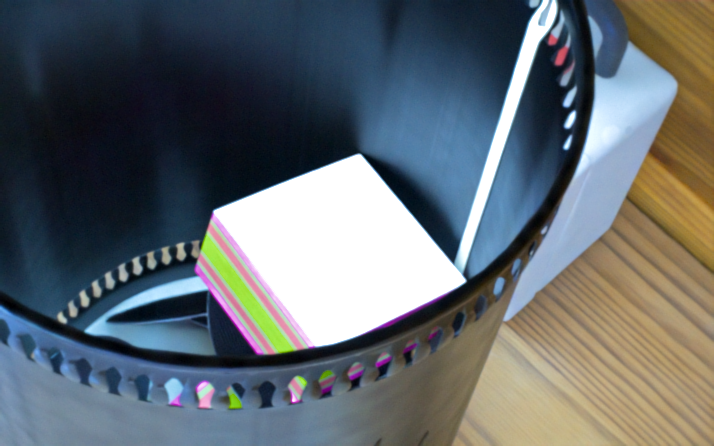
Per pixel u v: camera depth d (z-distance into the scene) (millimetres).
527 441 699
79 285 658
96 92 547
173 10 525
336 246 556
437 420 446
